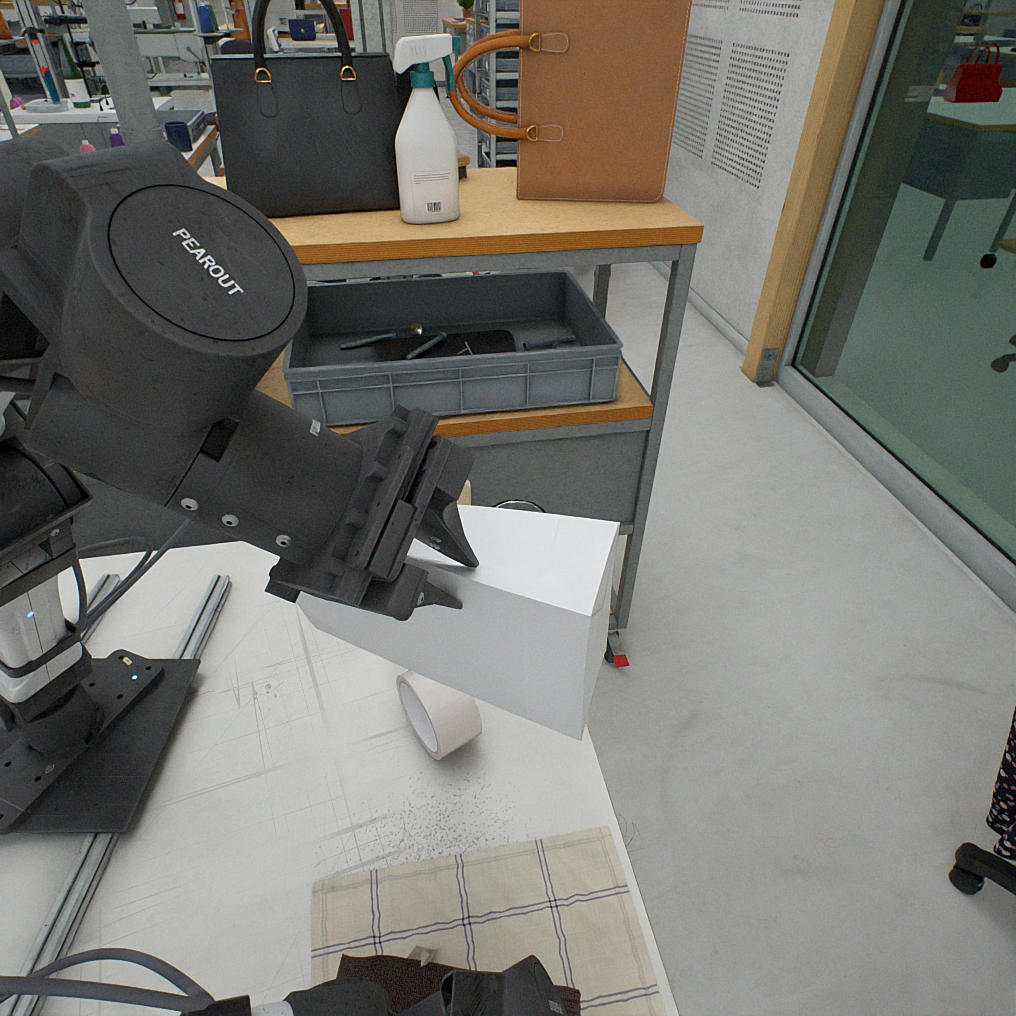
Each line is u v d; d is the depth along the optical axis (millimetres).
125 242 169
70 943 563
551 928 576
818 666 1734
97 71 9317
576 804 662
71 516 440
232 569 916
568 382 1235
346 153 1055
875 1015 1154
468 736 669
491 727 729
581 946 565
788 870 1339
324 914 582
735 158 3035
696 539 2117
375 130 1054
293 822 646
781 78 2642
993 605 1907
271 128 1013
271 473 246
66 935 561
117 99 1945
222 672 782
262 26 944
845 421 2512
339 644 816
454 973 342
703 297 3483
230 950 561
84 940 566
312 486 254
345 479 262
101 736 682
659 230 1060
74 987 247
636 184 1145
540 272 1489
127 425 223
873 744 1560
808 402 2715
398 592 248
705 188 3337
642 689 1673
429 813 654
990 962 1217
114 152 177
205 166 6000
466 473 266
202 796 665
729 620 1854
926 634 1821
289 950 562
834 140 2343
